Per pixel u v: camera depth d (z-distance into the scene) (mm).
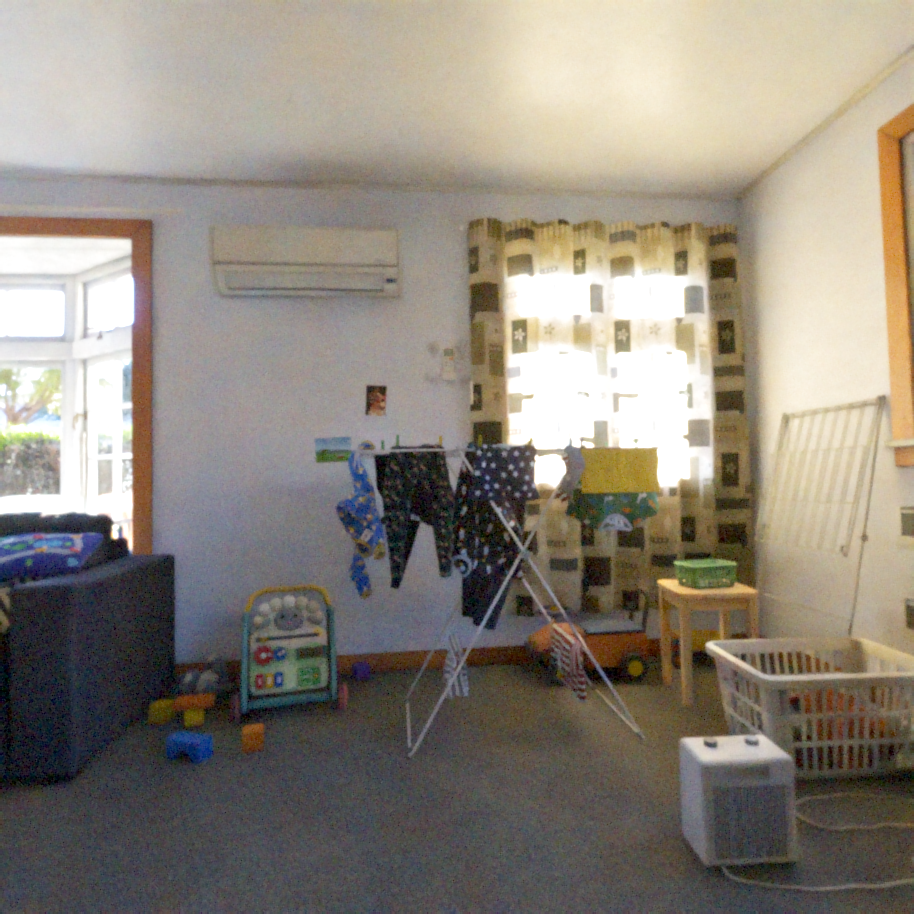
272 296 2909
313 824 1596
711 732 2113
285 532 2870
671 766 1871
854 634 2432
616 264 3007
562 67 2157
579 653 2107
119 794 1778
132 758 2014
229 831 1573
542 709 2361
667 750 1981
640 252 3054
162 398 2835
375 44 2023
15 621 1818
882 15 1947
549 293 2962
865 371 2349
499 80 2219
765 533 2715
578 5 1877
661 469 2992
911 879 1317
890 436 2237
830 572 2560
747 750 1436
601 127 2531
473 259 2936
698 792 1401
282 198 2934
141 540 2782
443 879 1363
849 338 2429
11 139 2519
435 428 2968
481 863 1417
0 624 1998
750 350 3104
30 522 2424
